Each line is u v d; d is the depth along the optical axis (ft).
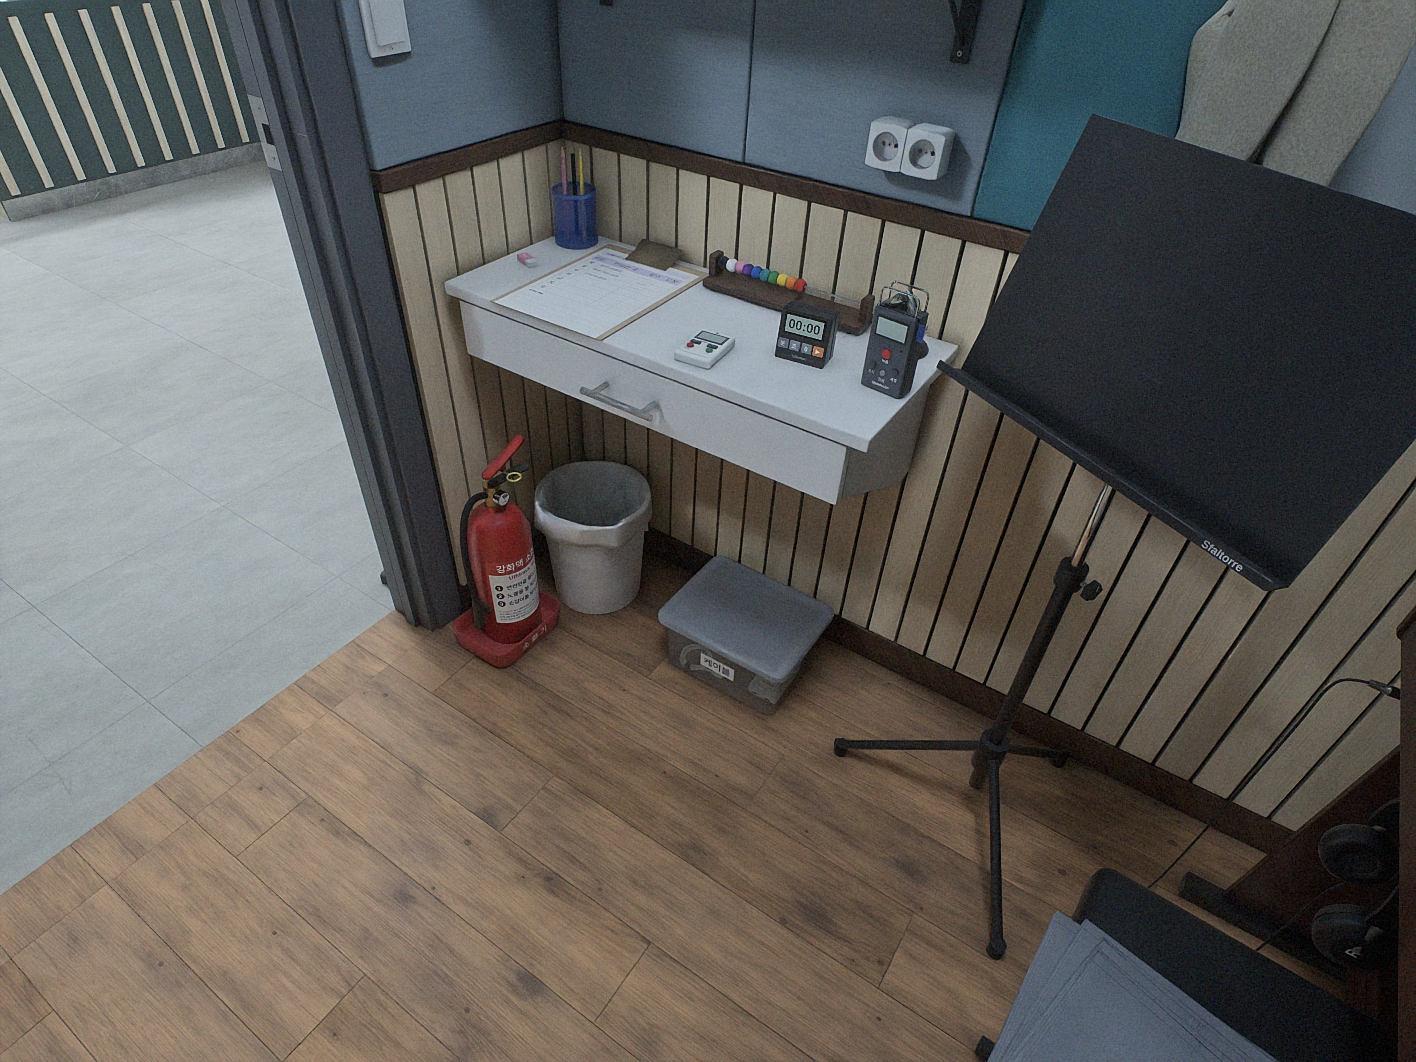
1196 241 2.873
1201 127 3.126
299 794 4.912
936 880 4.668
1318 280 2.582
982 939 4.426
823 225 4.358
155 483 7.114
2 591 6.069
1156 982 2.739
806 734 5.395
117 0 11.399
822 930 4.427
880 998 4.177
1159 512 2.846
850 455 3.754
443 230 4.547
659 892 4.548
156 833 4.688
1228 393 2.804
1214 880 4.738
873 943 4.385
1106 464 3.165
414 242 4.416
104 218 11.621
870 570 5.465
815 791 5.074
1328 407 2.571
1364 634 3.958
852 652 5.961
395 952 4.249
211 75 12.733
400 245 4.350
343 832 4.740
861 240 4.283
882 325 3.682
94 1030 3.922
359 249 4.191
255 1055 3.871
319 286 4.312
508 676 5.660
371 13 3.709
